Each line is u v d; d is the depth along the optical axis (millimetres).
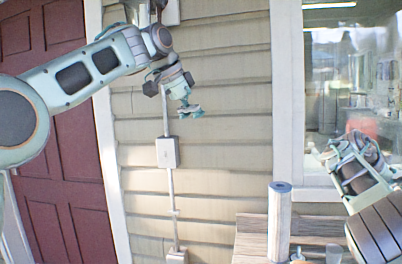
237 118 811
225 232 894
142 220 982
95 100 937
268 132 788
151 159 917
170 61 468
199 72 811
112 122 926
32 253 1472
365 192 285
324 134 5993
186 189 901
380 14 3513
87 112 1141
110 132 926
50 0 1086
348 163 397
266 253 688
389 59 3442
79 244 1339
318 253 659
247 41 756
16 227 1393
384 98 3727
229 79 809
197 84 838
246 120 801
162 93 814
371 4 3065
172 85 493
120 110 912
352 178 347
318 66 6182
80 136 1177
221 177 860
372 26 3932
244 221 799
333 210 780
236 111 821
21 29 1166
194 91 831
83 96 288
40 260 1462
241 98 791
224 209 879
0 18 1193
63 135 1205
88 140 1168
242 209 862
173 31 816
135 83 876
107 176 968
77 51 290
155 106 873
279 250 630
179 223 940
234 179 849
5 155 191
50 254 1420
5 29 1197
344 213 771
